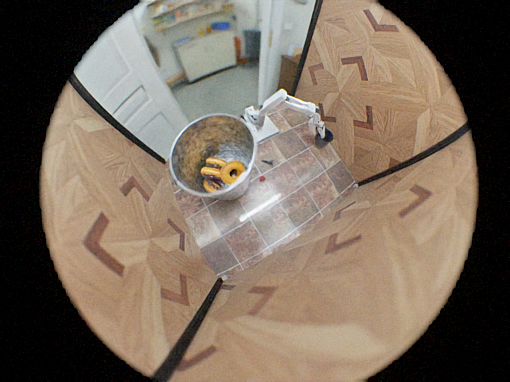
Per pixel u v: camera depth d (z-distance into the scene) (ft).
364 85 0.964
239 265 1.680
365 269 0.470
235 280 1.405
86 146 0.376
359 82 0.996
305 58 1.372
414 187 0.591
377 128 1.169
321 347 0.203
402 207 0.594
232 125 1.320
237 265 1.679
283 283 0.861
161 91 1.954
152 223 1.030
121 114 1.505
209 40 3.530
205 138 1.458
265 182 1.957
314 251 1.079
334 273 0.628
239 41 4.691
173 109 2.613
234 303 0.862
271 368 0.170
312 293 0.578
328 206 1.910
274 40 2.163
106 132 0.652
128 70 0.939
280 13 1.258
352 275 0.505
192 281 1.071
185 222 1.756
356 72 0.927
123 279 0.389
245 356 0.269
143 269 0.613
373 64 0.651
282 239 1.784
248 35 4.346
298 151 2.093
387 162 1.256
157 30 1.712
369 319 0.198
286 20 1.533
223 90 5.528
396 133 0.934
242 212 1.850
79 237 0.198
